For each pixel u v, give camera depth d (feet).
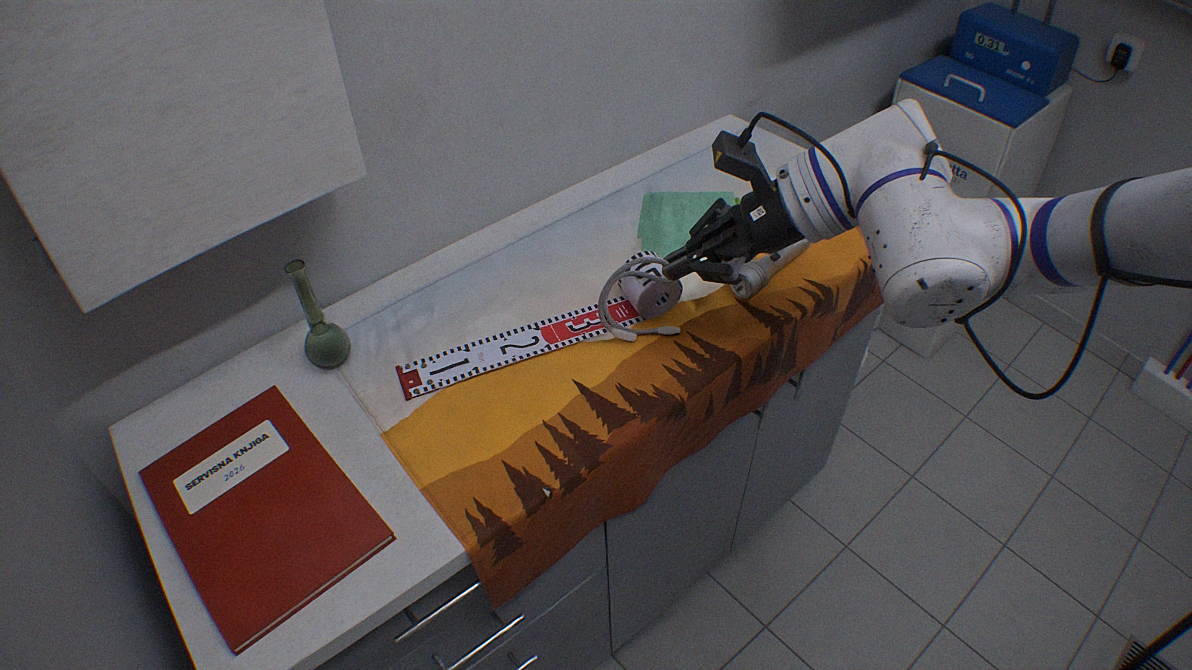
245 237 2.798
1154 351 6.153
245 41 2.019
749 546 5.393
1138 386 6.236
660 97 4.054
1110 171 5.759
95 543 2.313
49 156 1.764
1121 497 5.474
